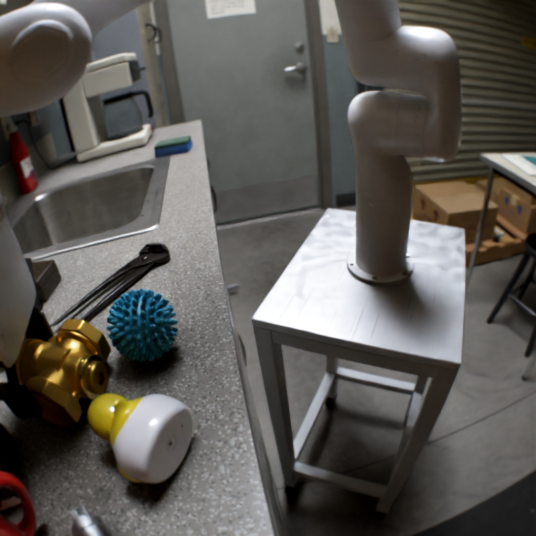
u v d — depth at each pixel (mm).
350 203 2565
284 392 708
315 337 547
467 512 848
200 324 377
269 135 2229
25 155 843
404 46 362
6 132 820
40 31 136
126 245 535
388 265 606
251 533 200
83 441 264
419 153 467
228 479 236
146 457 203
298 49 1926
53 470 237
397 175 518
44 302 436
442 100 382
